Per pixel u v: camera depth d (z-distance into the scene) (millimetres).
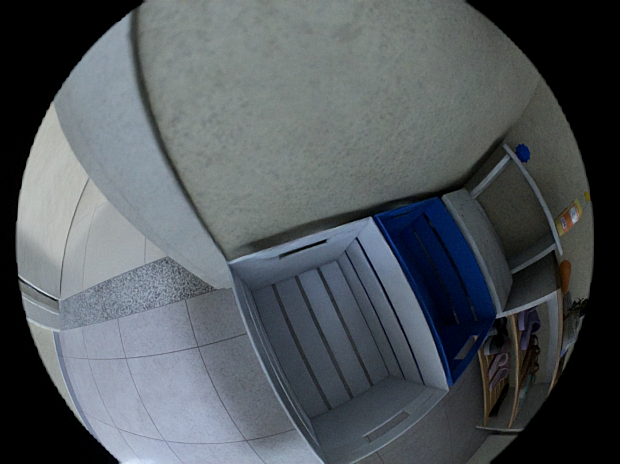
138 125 62
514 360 277
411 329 278
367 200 329
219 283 378
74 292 259
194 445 182
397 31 55
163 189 118
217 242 246
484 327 264
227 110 97
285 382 300
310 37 63
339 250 432
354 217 380
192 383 300
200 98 79
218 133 111
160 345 325
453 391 335
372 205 361
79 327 210
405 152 226
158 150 87
